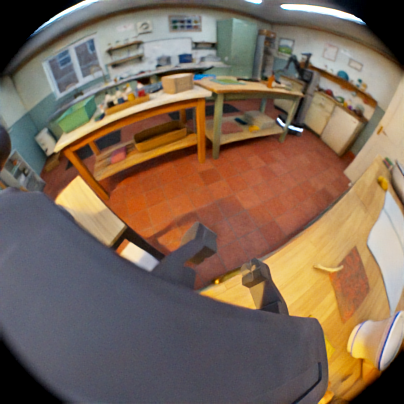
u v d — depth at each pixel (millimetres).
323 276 191
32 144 1305
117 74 1680
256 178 1490
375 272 167
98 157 1354
